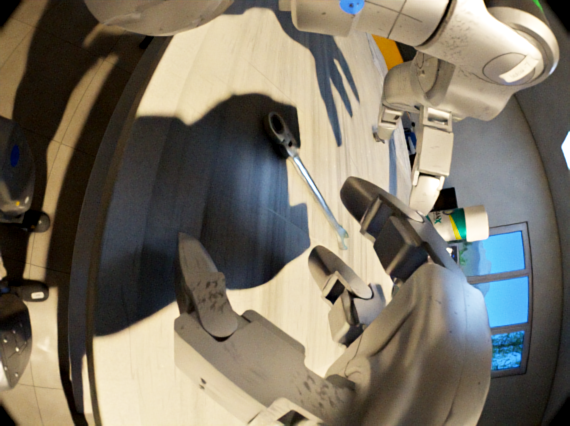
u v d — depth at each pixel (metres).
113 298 0.087
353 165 0.334
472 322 0.057
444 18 0.056
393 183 0.546
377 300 0.145
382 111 0.255
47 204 0.616
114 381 0.076
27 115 0.531
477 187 2.757
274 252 0.177
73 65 0.670
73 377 0.391
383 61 1.002
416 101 0.167
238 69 0.170
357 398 0.057
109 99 0.831
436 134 0.165
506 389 1.737
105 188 0.105
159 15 0.063
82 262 0.497
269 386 0.057
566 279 1.567
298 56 0.256
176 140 0.124
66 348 0.574
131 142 0.102
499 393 1.780
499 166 2.580
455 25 0.055
